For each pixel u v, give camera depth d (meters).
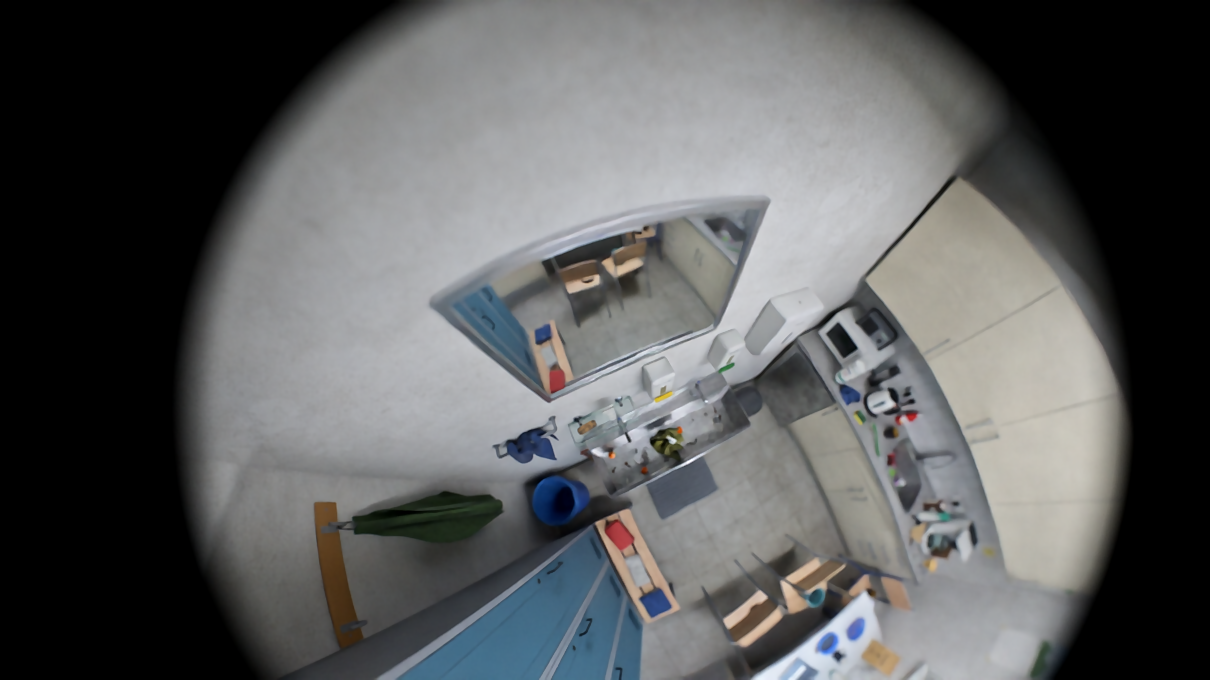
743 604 1.313
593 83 0.125
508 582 0.588
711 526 1.907
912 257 0.663
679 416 1.531
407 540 0.560
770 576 1.741
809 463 2.025
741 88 0.156
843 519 1.660
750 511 1.943
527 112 0.129
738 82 0.148
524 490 1.668
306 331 0.142
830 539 1.823
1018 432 0.402
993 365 0.473
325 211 0.081
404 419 0.428
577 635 0.648
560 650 0.520
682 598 1.699
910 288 0.747
